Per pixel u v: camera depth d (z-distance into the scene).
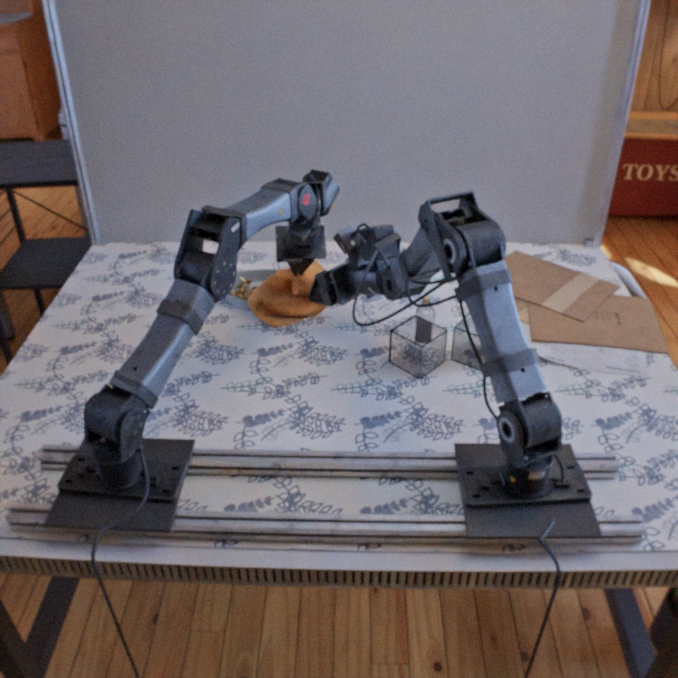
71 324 1.449
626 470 1.070
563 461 1.041
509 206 1.678
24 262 2.317
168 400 1.234
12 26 4.141
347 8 1.426
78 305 1.514
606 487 1.042
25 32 4.252
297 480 1.068
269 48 1.480
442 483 1.058
